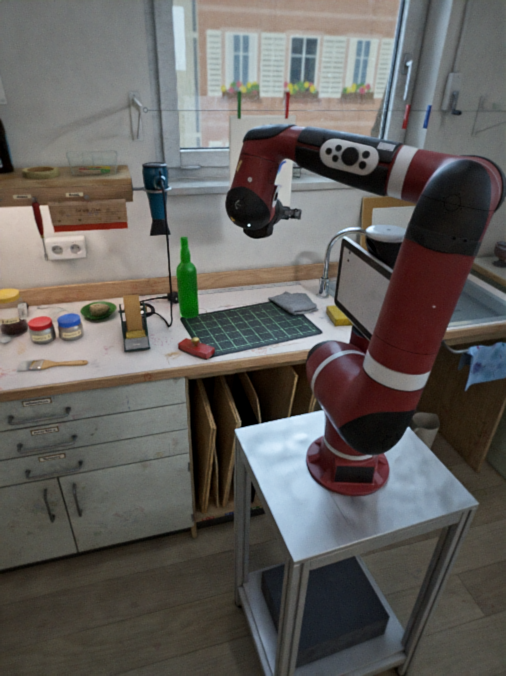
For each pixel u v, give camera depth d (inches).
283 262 78.60
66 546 66.56
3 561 64.59
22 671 58.08
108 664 58.99
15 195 54.44
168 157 69.43
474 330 67.05
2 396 51.42
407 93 72.60
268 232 41.06
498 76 72.67
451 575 70.54
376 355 29.00
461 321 68.17
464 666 59.82
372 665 54.78
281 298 71.63
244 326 65.28
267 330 64.46
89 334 62.50
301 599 40.20
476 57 70.19
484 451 85.66
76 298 70.39
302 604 40.70
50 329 59.87
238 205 36.01
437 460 46.75
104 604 65.48
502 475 87.98
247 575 61.95
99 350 59.12
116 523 67.04
